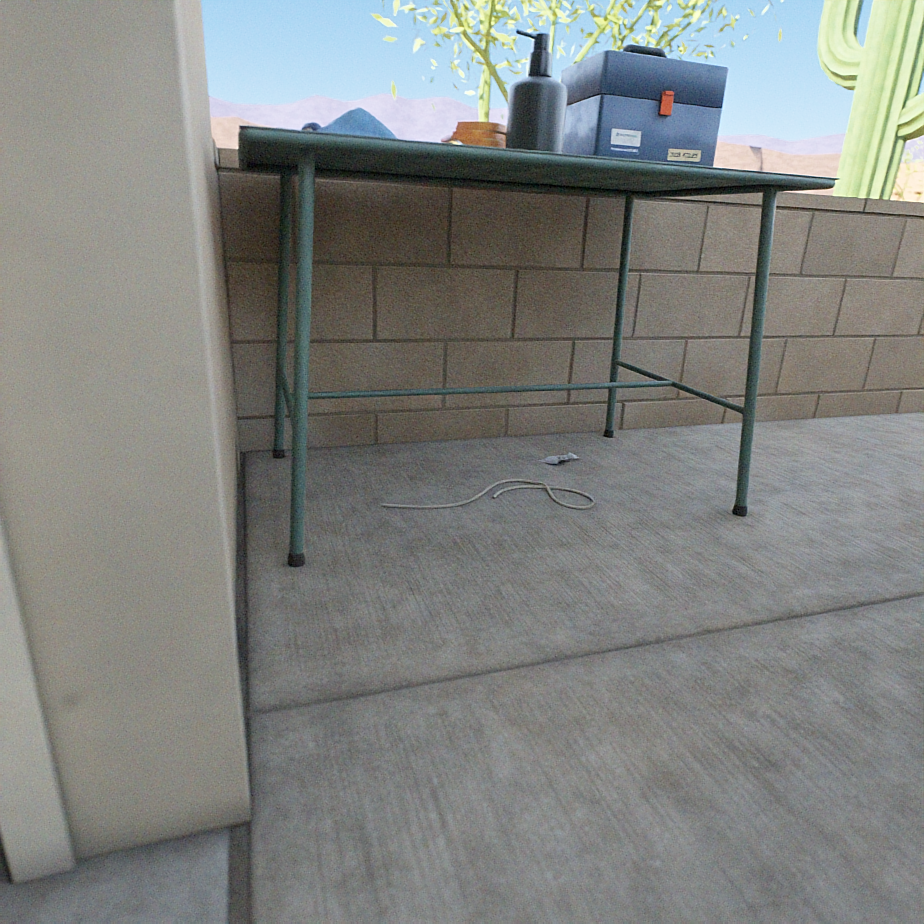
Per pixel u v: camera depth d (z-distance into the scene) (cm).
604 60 139.0
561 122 109.7
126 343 49.2
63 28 41.9
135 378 50.2
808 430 220.5
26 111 42.7
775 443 204.4
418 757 77.1
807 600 115.0
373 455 177.0
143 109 44.6
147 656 58.1
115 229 46.5
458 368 188.0
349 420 182.9
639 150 147.5
